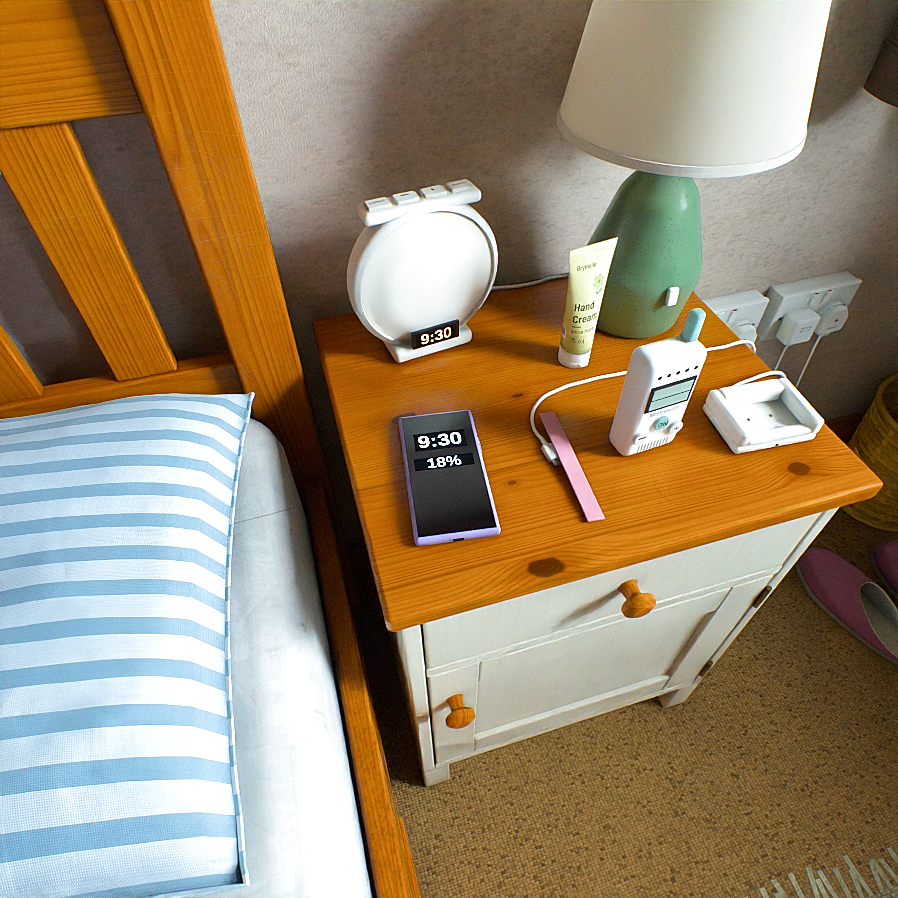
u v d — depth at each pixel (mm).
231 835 361
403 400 640
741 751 963
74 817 336
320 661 552
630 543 519
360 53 569
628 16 469
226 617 457
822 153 802
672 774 943
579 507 545
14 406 645
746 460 579
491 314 738
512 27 590
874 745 966
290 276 712
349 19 548
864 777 936
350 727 614
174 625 413
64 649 382
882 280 1026
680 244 618
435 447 581
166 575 434
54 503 455
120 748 355
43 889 329
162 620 411
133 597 415
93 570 422
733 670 1049
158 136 484
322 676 539
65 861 330
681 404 547
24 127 478
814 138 782
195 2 431
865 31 696
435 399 640
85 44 447
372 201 562
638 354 507
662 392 520
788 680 1036
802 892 842
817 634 1090
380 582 498
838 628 1097
